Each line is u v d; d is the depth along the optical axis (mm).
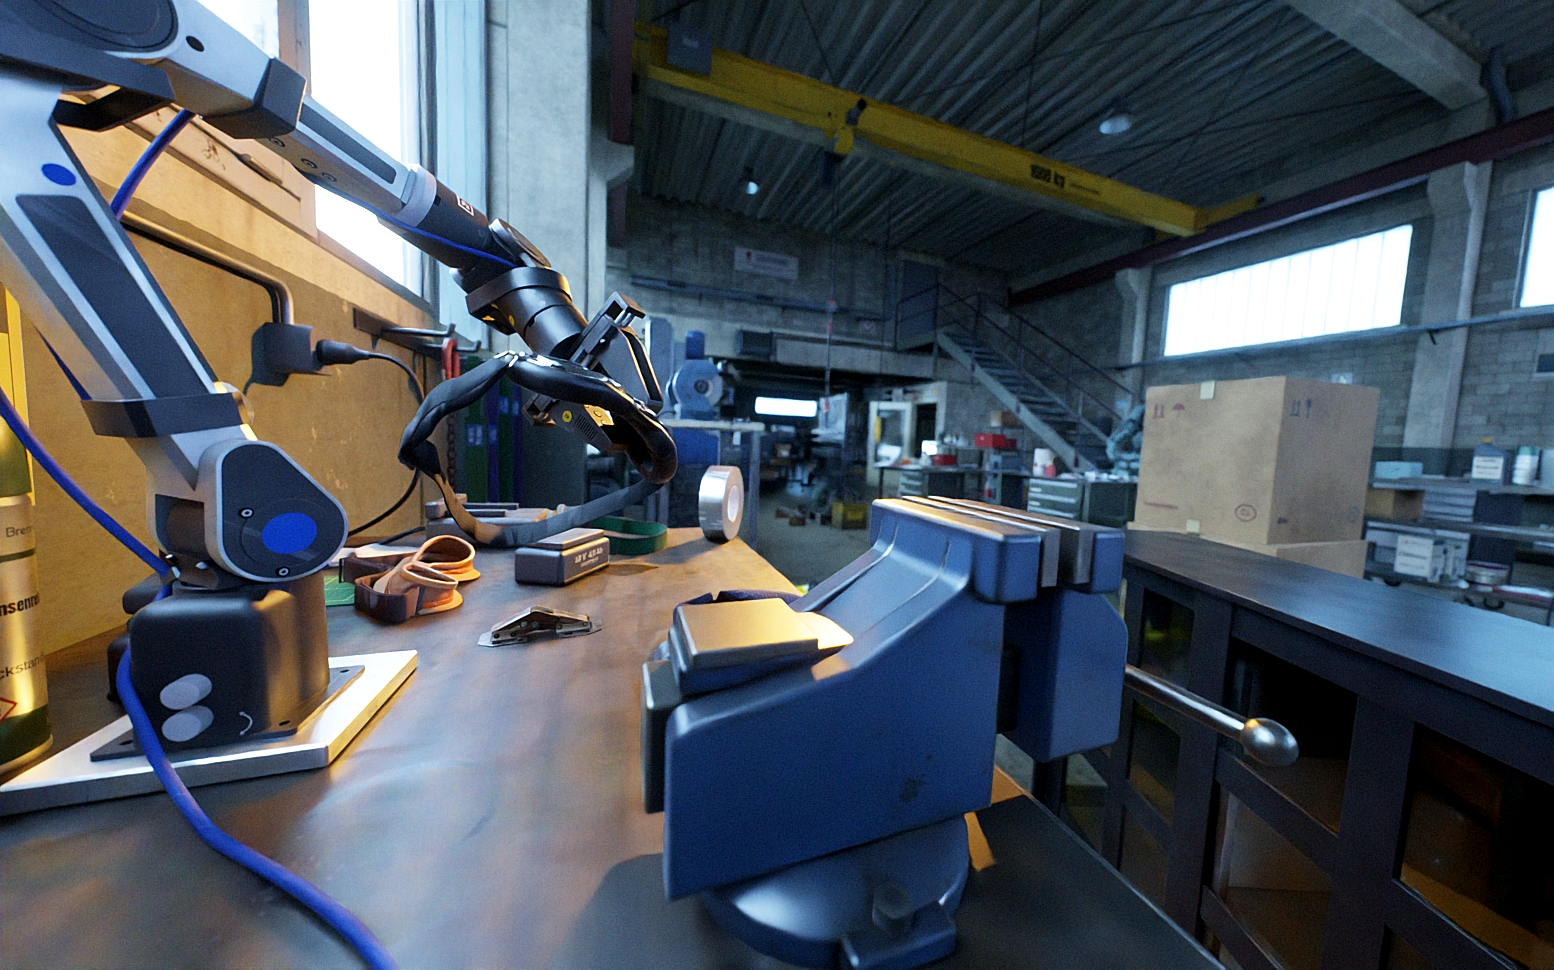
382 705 363
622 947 200
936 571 257
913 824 237
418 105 1528
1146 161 8041
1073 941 211
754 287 10911
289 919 206
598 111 5973
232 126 312
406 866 232
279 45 844
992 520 262
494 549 831
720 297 10460
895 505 311
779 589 680
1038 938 211
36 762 290
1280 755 237
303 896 210
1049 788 1369
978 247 11818
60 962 186
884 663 223
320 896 210
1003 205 9846
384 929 203
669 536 996
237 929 201
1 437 275
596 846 248
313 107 323
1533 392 5661
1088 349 11019
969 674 242
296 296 816
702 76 5387
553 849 245
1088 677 276
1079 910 225
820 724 213
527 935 203
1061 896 232
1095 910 225
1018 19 5534
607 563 750
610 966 193
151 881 220
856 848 228
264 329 741
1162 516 2207
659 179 9288
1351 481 1994
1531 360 5676
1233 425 1950
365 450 1047
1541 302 5675
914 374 12614
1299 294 7693
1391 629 625
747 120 6784
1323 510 1947
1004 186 8267
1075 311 11345
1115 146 7680
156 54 249
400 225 379
